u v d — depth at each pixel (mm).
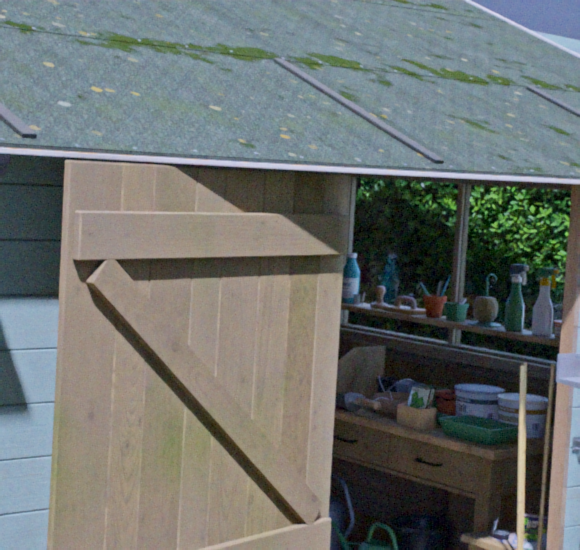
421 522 5622
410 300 5688
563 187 5249
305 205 3357
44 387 3044
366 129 3619
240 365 3232
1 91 3042
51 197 3010
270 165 3159
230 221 3129
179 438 3101
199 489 3166
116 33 3750
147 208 2959
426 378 5727
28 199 2977
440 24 5198
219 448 3205
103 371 2908
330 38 4456
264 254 3228
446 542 5455
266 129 3363
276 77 3832
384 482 6005
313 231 3357
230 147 3156
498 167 3650
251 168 3324
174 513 3112
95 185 2843
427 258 6493
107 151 2913
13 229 2963
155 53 3691
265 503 3348
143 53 3657
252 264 3231
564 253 5881
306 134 3422
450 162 3564
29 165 2972
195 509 3163
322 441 3495
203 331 3127
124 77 3410
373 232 6815
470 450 4779
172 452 3088
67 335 2824
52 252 3024
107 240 2854
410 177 5842
